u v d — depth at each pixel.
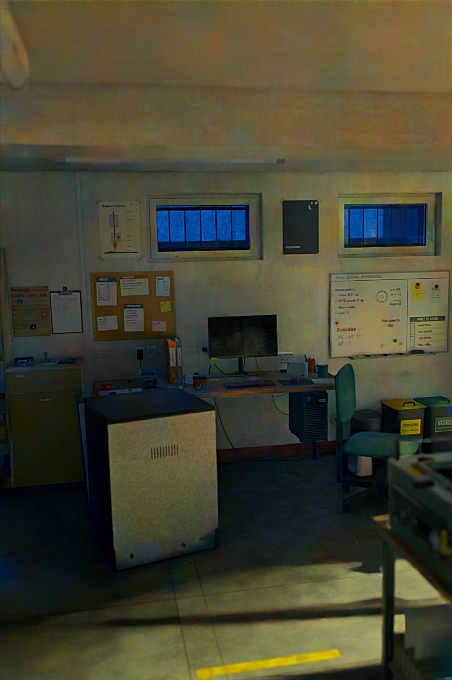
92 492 3.601
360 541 3.602
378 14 1.682
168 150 2.464
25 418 4.369
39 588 3.167
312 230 4.923
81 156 2.553
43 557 3.496
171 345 4.492
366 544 3.563
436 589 1.818
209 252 4.875
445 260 5.171
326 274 4.995
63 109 2.275
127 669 2.528
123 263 4.687
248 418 5.030
